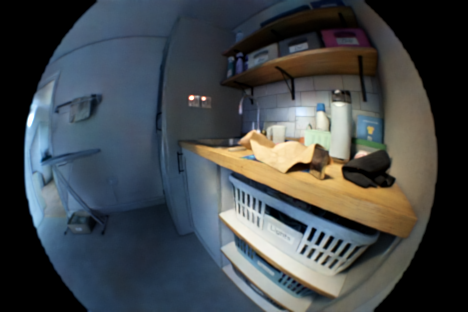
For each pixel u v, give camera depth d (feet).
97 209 3.065
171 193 3.045
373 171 0.475
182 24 1.961
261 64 1.998
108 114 3.026
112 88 2.826
